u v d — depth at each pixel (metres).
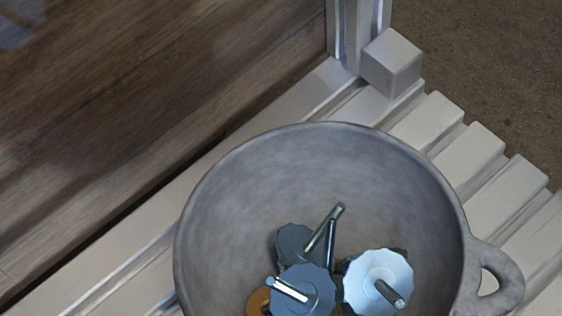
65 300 0.449
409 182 0.421
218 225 0.423
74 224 0.447
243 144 0.414
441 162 0.480
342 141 0.426
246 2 0.424
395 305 0.362
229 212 0.427
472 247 0.383
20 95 0.351
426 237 0.419
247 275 0.431
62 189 0.418
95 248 0.463
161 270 0.455
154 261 0.458
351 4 0.456
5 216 0.399
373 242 0.440
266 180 0.435
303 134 0.423
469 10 1.560
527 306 0.436
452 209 0.396
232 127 1.459
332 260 0.411
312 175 0.440
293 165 0.435
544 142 1.417
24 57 0.338
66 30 0.345
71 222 0.444
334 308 0.390
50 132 0.381
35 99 0.359
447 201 0.400
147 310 0.444
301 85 0.510
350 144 0.426
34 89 0.355
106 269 0.457
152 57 0.398
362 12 0.459
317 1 0.473
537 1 1.563
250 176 0.429
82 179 0.424
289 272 0.406
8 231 0.409
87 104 0.387
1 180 0.379
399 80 0.485
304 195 0.444
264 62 0.476
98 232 1.277
